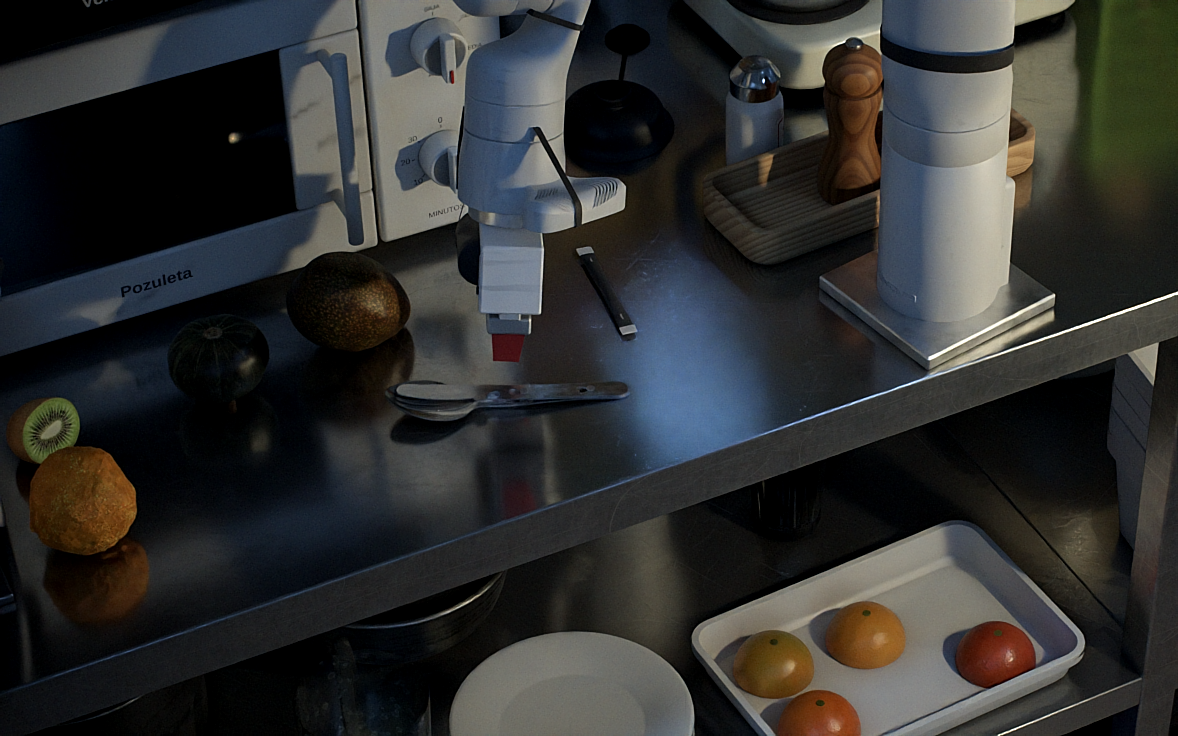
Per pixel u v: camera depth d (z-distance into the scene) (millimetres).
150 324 2167
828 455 2121
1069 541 2755
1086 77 2432
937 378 2130
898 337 2142
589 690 2500
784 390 2112
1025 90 2415
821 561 2731
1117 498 2802
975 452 2853
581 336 2159
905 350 2141
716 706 2585
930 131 2047
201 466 2043
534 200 1968
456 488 2027
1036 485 2816
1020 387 2181
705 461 2062
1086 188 2308
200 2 2028
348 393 2106
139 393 2105
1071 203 2292
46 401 2026
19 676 1880
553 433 2073
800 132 2365
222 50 2043
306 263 2193
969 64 2002
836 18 2389
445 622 2542
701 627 2605
